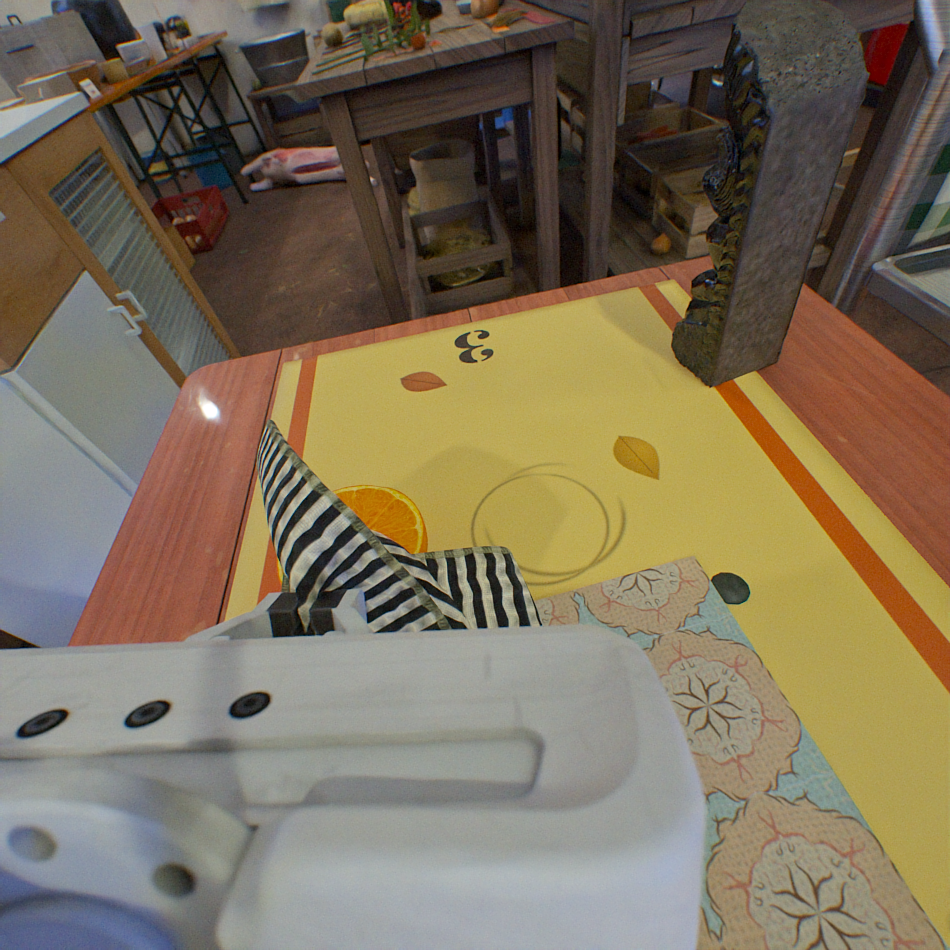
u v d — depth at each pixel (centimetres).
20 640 116.2
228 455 33.0
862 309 152.9
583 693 9.8
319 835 5.9
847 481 24.0
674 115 201.7
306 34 361.4
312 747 9.1
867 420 26.4
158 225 112.2
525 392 32.4
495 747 8.9
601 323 36.2
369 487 24.4
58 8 236.3
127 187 102.8
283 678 10.8
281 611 16.0
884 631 19.3
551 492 26.5
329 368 38.1
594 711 9.1
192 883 6.8
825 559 21.6
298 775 8.5
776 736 17.4
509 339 36.8
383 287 141.5
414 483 28.6
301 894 5.5
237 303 227.6
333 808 6.3
